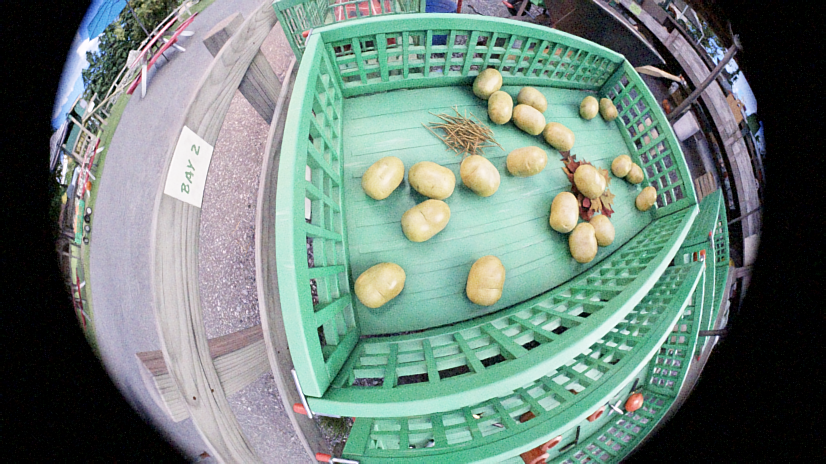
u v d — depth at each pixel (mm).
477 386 114
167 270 120
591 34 478
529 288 313
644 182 373
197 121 212
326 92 346
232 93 300
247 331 290
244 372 177
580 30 518
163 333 68
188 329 113
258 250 357
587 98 441
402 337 274
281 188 185
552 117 467
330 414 99
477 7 1406
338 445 289
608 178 396
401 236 360
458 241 355
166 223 139
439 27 335
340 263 313
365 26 313
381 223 368
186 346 93
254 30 335
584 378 128
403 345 256
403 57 402
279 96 525
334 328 204
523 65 443
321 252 240
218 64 243
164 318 83
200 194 214
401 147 427
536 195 384
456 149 426
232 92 299
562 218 312
